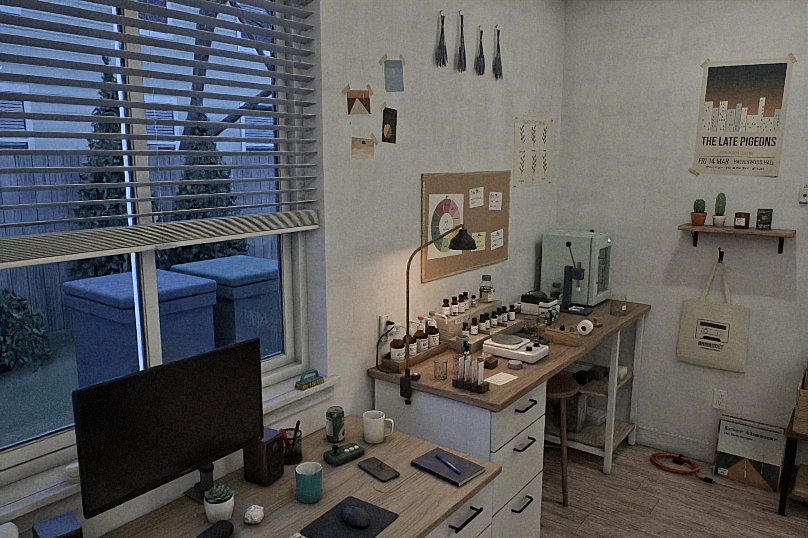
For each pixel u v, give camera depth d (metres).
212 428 1.722
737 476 3.433
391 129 2.562
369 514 1.812
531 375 2.513
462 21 2.859
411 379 2.457
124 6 1.682
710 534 2.954
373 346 2.626
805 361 3.290
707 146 3.425
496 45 3.173
